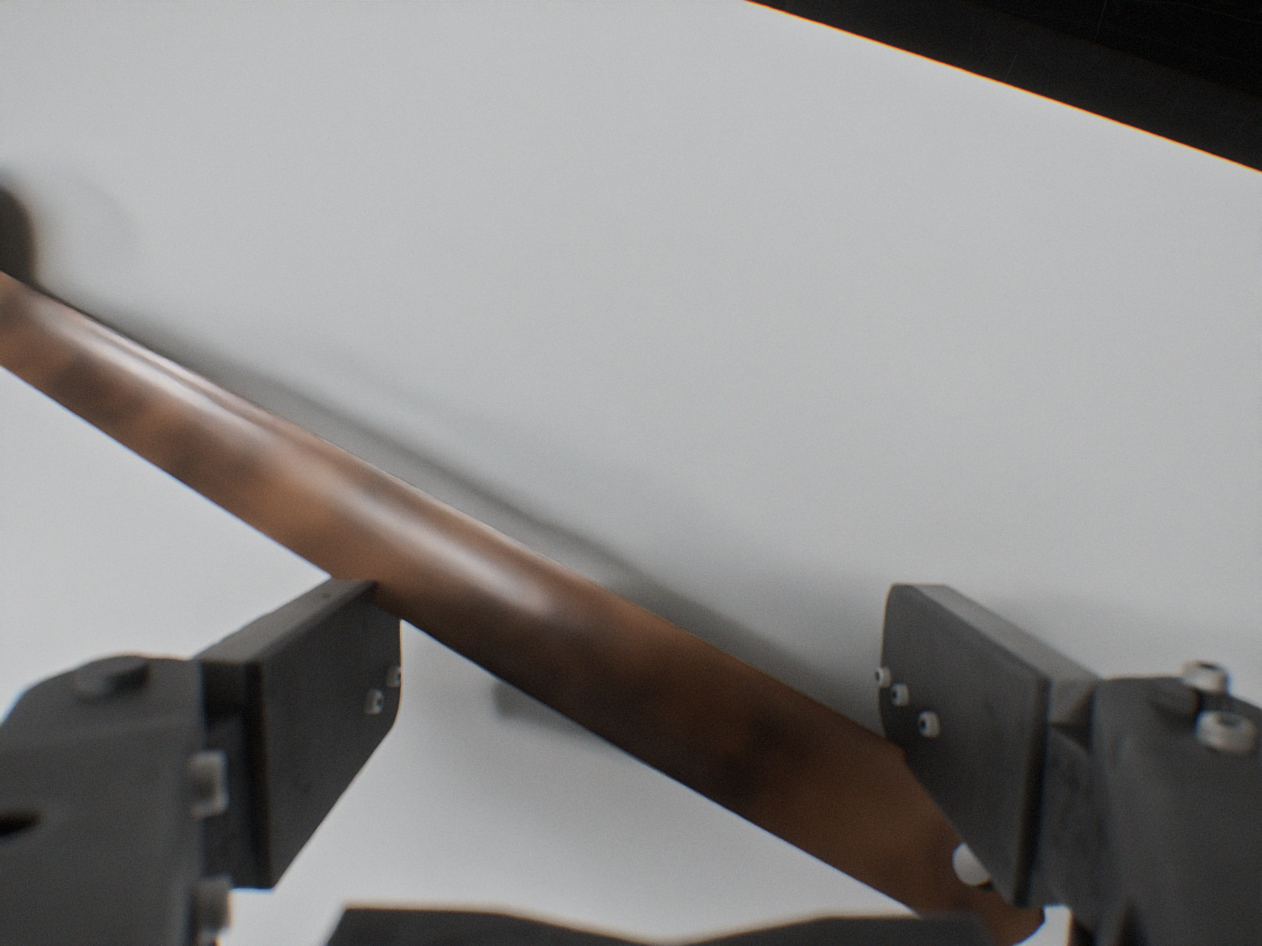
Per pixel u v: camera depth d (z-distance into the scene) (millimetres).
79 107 145
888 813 92
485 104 140
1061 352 120
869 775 91
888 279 125
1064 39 433
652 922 100
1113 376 118
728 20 143
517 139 137
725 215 130
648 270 128
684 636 89
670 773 86
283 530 92
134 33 150
